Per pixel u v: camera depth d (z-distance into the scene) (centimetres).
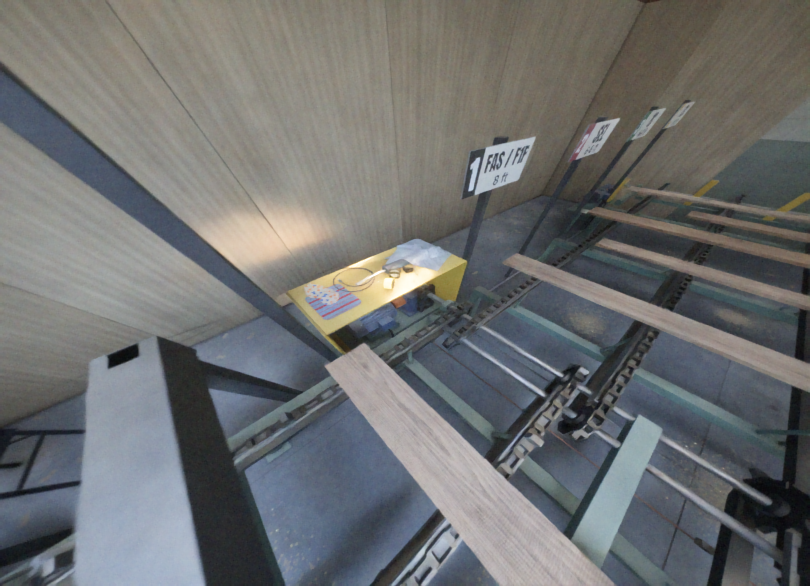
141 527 33.4
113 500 35.7
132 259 125.0
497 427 137.8
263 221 153.0
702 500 66.9
